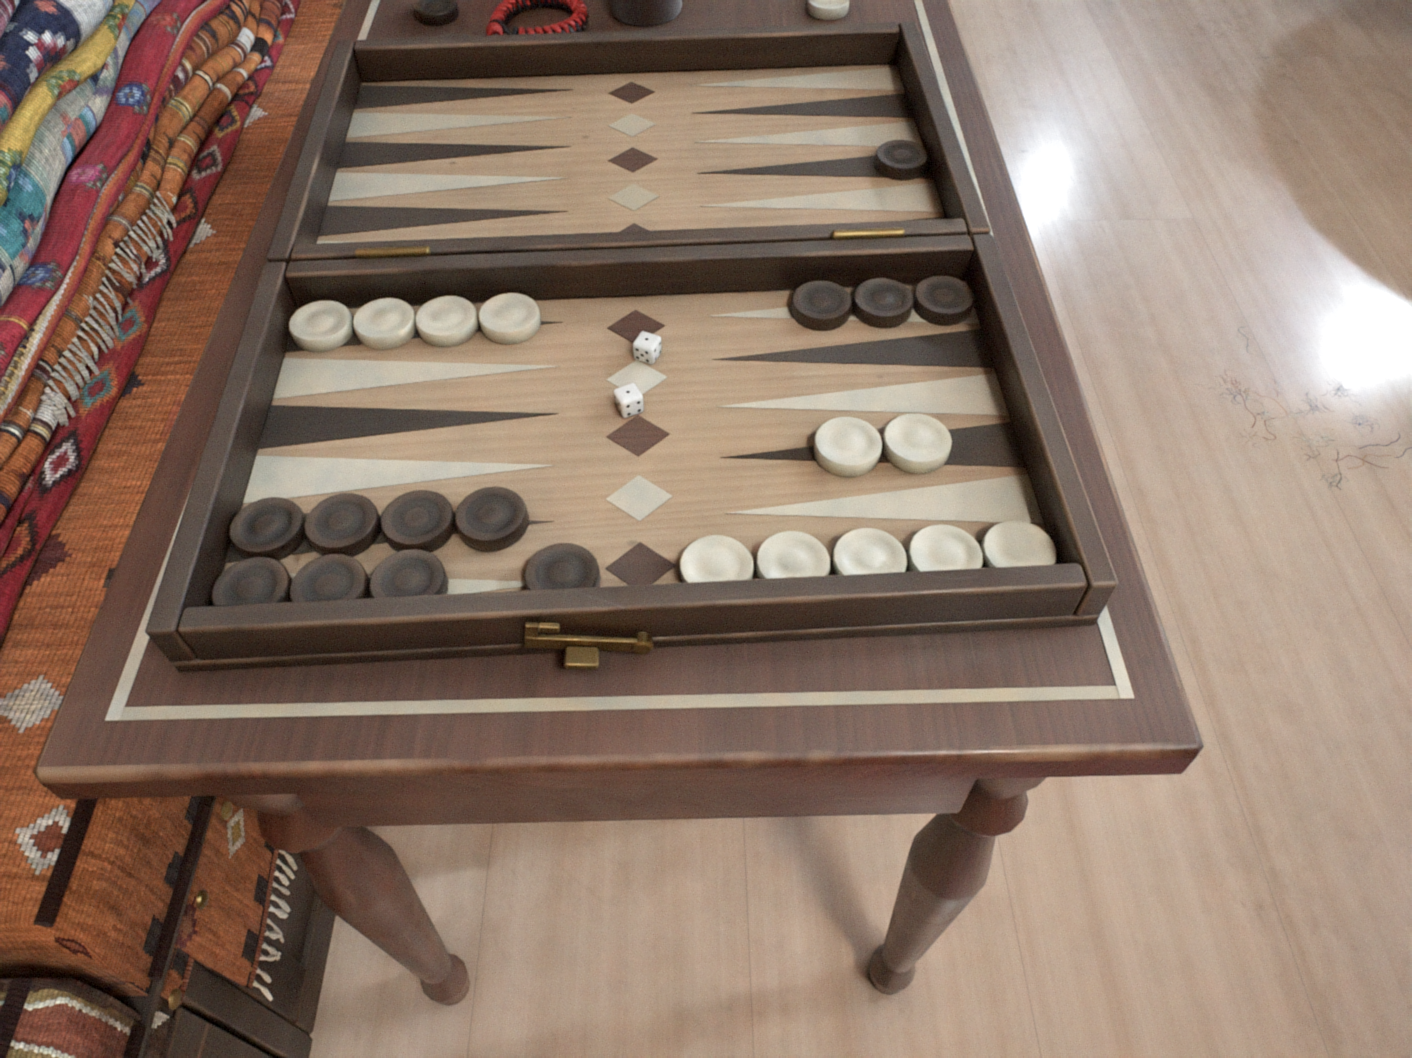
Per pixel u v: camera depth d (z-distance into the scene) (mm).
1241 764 1006
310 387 526
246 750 415
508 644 431
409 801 512
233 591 441
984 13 1920
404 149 657
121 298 704
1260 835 962
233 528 461
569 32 756
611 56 702
